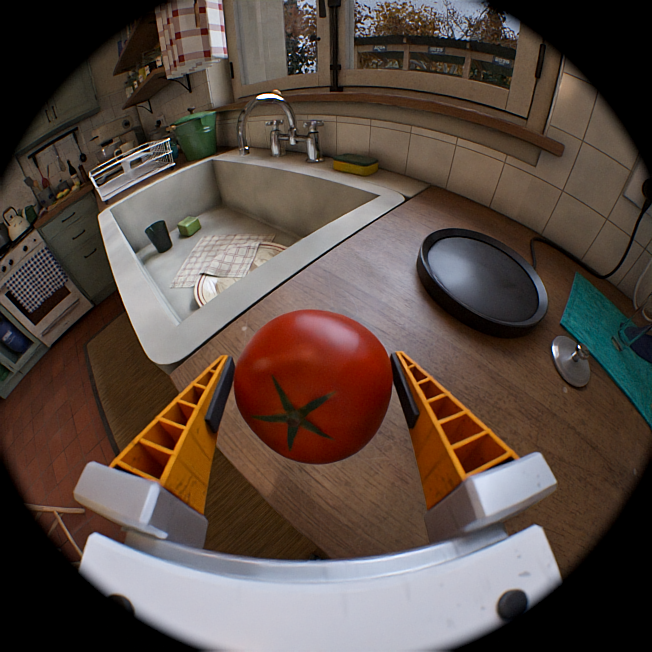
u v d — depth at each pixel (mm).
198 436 62
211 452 68
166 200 676
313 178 500
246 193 711
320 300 249
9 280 725
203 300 474
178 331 227
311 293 256
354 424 74
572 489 108
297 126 596
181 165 727
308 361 73
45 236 912
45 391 998
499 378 186
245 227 724
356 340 78
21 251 774
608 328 207
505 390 178
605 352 184
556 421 151
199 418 64
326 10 323
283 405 75
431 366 198
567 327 213
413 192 437
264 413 77
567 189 270
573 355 180
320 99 465
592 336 201
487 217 385
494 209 411
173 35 351
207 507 757
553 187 289
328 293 255
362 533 120
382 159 516
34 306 955
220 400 78
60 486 641
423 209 386
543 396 168
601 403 150
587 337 201
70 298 1249
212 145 742
